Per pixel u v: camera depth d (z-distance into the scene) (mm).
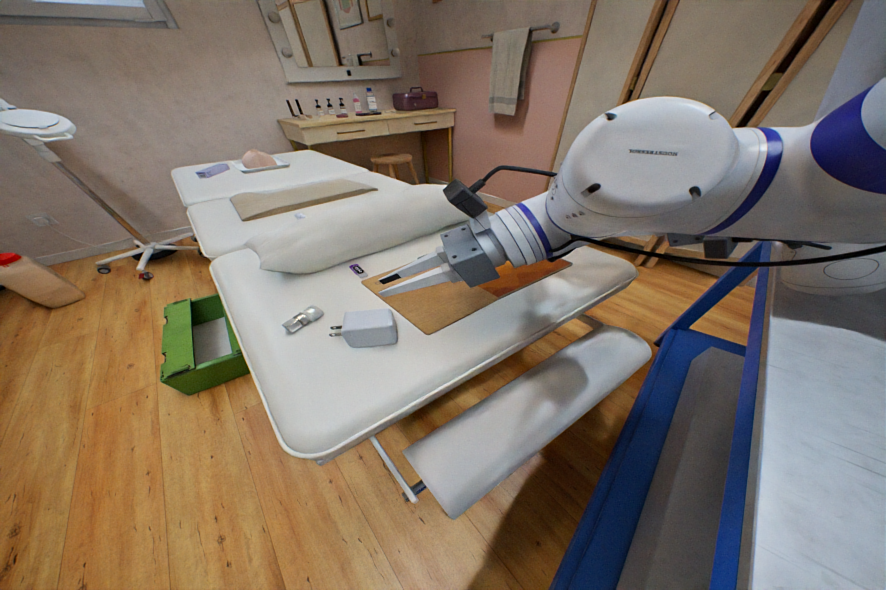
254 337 449
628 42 1125
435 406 933
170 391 1012
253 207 861
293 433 329
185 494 755
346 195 952
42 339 1247
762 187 195
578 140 202
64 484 784
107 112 1517
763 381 352
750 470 281
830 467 272
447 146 2414
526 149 1876
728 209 209
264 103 1833
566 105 1504
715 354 791
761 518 243
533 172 303
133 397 997
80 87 1422
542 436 449
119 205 1777
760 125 978
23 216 1595
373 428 346
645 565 470
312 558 645
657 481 606
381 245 622
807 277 416
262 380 391
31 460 838
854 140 158
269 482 771
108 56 1407
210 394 997
